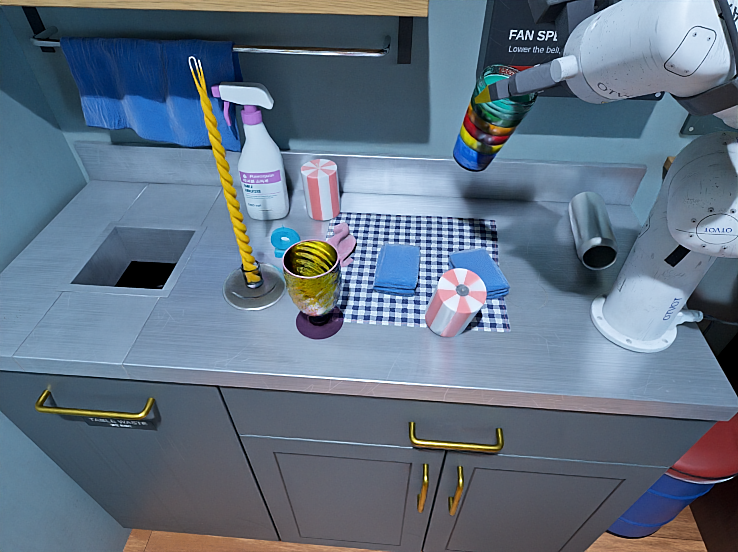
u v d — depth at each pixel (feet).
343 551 4.284
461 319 2.137
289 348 2.305
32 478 3.135
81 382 2.436
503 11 2.264
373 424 2.501
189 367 2.220
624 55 1.098
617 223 3.067
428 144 3.078
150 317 2.450
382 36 2.642
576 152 3.035
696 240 1.650
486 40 2.404
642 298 2.157
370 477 2.970
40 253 2.821
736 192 1.520
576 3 1.382
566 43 1.337
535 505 3.072
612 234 2.661
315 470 2.962
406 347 2.313
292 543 4.331
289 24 2.637
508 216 3.118
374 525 3.567
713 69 0.981
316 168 2.923
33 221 3.019
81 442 2.945
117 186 3.365
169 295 2.568
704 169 1.644
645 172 3.038
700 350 2.307
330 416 2.478
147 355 2.270
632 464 2.594
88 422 2.743
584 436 2.417
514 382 2.167
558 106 2.838
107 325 2.408
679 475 3.407
